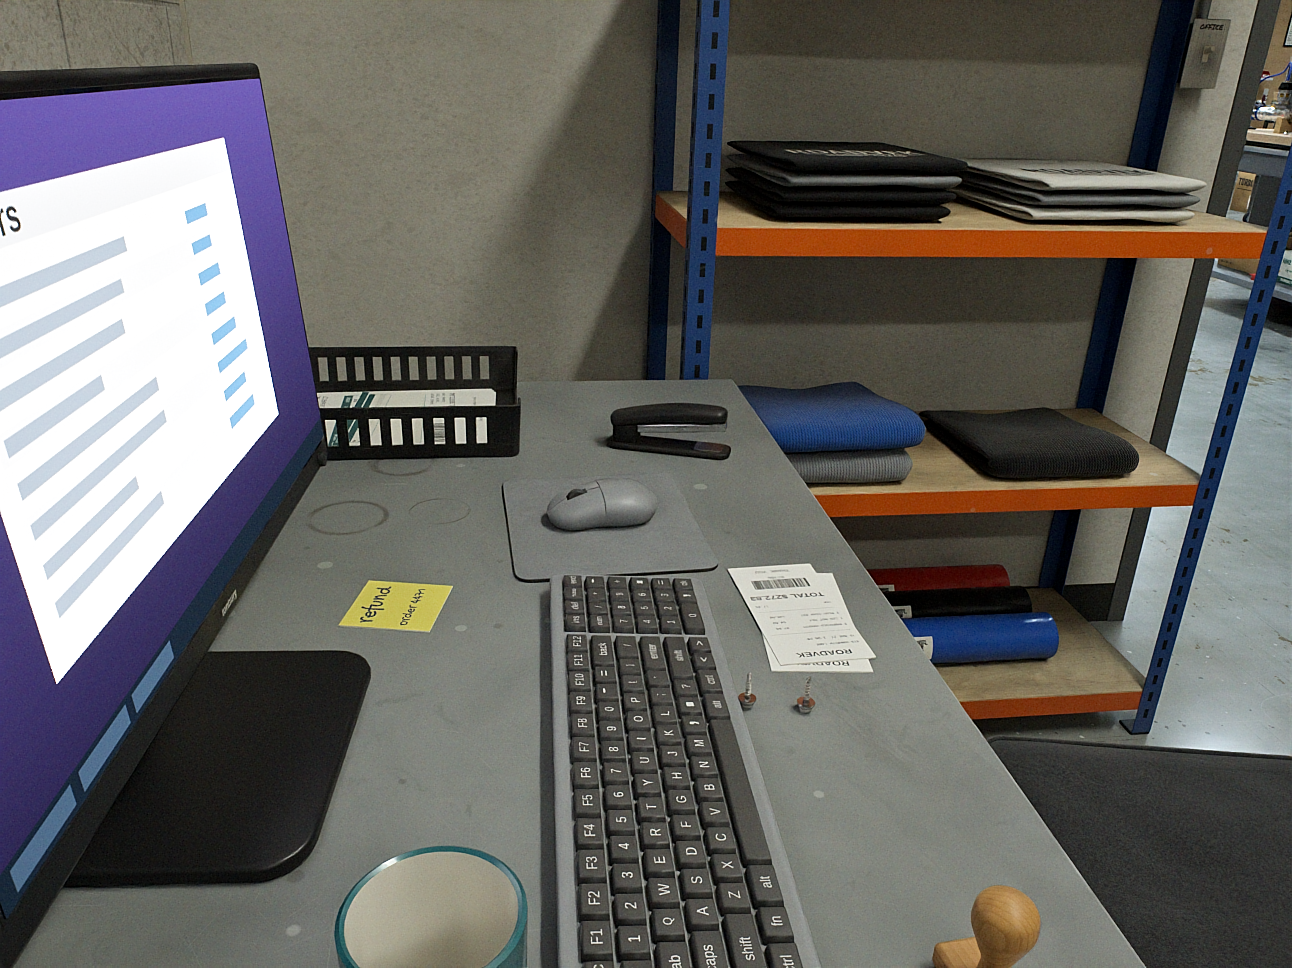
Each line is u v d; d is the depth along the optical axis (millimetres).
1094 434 1737
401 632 814
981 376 2010
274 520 716
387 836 604
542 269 1810
